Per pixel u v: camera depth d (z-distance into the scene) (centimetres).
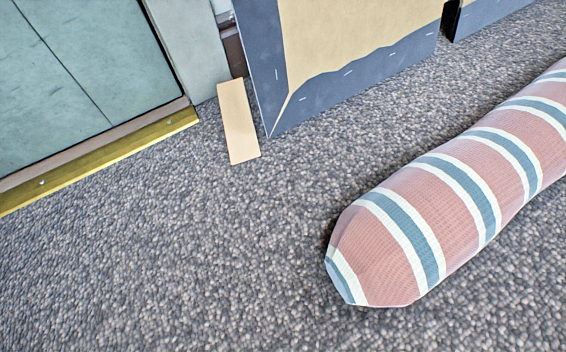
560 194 25.7
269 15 25.5
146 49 32.8
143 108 37.4
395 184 20.9
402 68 38.0
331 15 28.5
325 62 31.5
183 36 32.0
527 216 24.9
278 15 25.9
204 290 24.6
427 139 31.1
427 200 18.8
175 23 30.7
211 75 37.0
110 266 27.0
